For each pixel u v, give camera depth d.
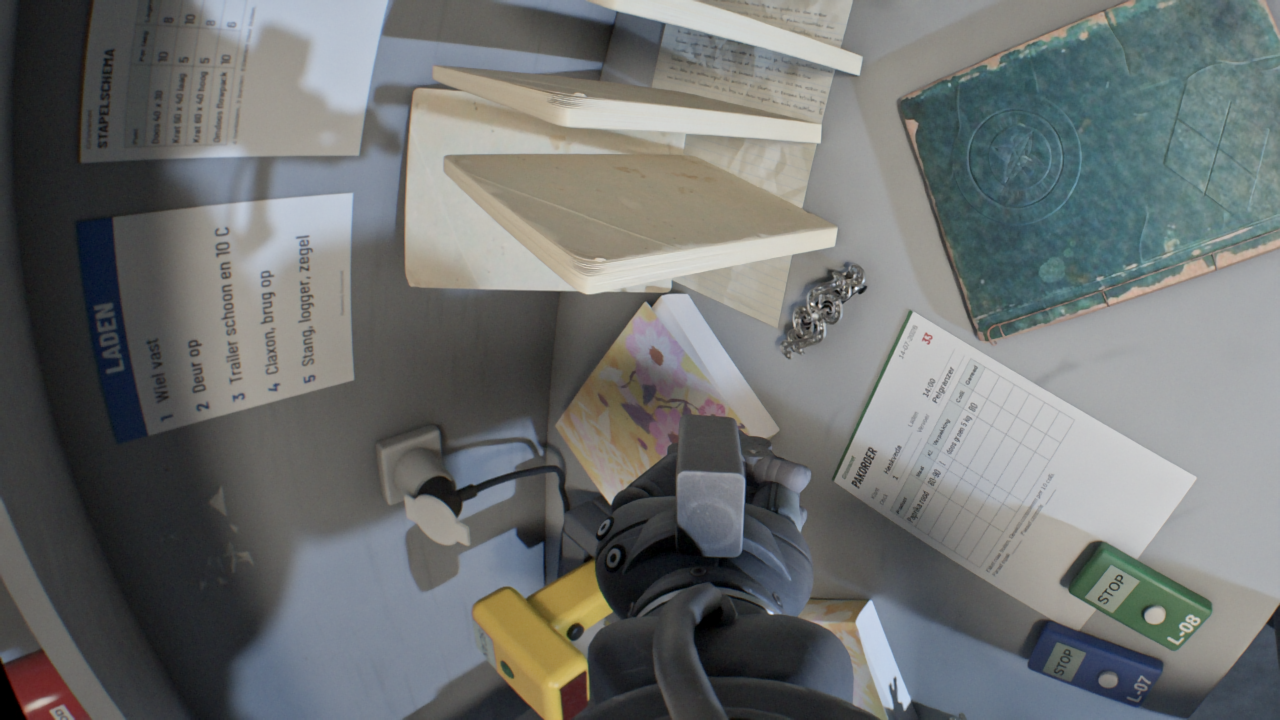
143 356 0.181
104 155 0.135
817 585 0.479
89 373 0.140
